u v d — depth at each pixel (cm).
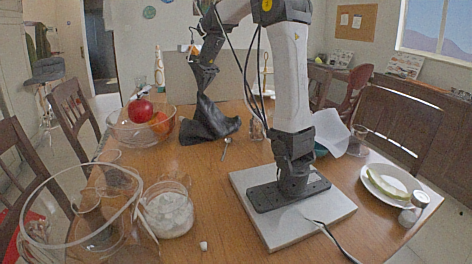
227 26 50.9
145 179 46.3
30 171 138.4
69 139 77.3
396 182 44.8
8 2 111.2
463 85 129.3
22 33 141.9
